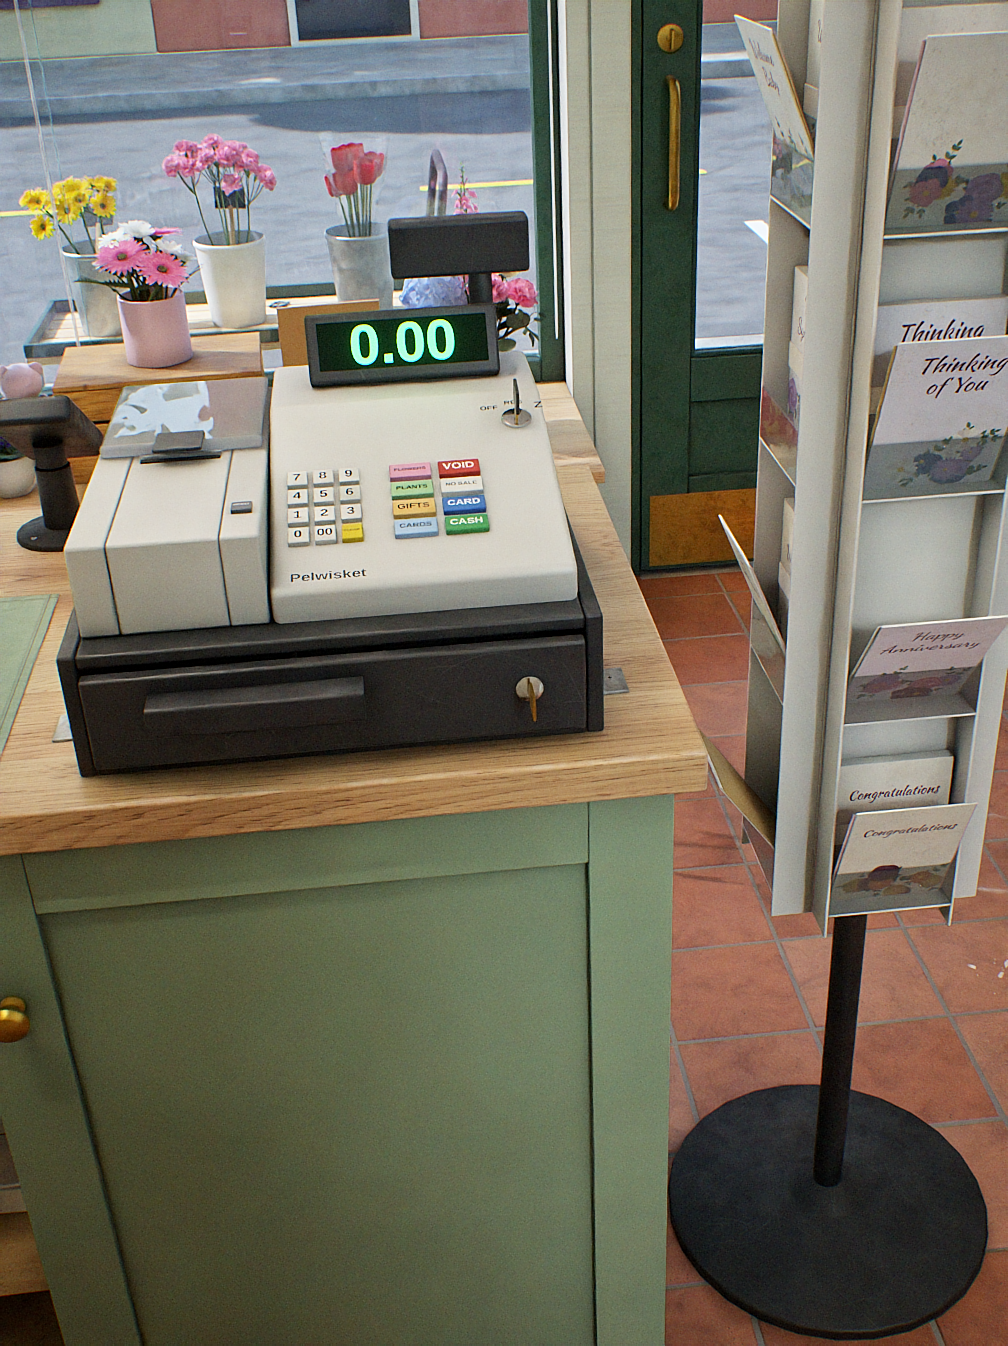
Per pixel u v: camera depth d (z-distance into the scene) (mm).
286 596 1133
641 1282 1478
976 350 1226
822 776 1511
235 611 1135
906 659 1386
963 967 2305
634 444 3401
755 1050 2166
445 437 1264
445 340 1331
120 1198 1361
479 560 1153
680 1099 2089
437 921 1247
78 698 1125
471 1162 1385
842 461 1349
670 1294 1811
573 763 1151
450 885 1230
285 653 1226
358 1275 1443
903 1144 1972
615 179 3114
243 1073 1304
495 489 1214
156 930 1221
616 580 1429
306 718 1107
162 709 1093
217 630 1138
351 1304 1461
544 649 1129
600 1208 1422
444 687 1136
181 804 1130
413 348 1329
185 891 1196
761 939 2382
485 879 1231
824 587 1409
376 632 1126
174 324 2946
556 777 1154
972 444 1311
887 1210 1870
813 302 1274
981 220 1233
